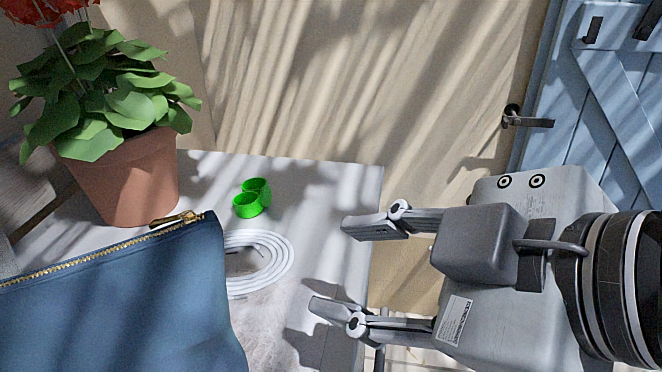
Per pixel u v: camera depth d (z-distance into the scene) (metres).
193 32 1.045
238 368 0.364
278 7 0.982
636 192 1.019
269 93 1.112
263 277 0.483
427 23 0.943
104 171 0.496
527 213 0.195
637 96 0.894
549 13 0.859
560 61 0.882
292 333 0.423
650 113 0.908
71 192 0.700
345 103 1.089
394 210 0.302
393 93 1.050
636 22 0.797
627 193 1.025
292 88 1.092
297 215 0.587
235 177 0.670
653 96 0.887
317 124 1.139
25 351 0.247
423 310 1.479
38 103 0.619
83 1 0.437
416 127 1.091
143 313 0.275
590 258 0.160
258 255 0.522
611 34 0.817
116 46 0.497
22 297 0.237
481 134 1.069
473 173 1.137
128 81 0.478
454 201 1.199
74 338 0.259
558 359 0.157
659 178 0.968
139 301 0.271
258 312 0.445
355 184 0.650
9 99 0.571
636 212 0.165
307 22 0.990
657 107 0.898
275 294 0.465
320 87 1.076
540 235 0.178
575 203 0.182
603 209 0.195
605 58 0.845
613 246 0.155
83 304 0.255
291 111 1.130
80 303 0.254
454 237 0.192
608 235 0.160
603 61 0.849
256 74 1.088
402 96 1.050
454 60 0.978
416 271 1.379
